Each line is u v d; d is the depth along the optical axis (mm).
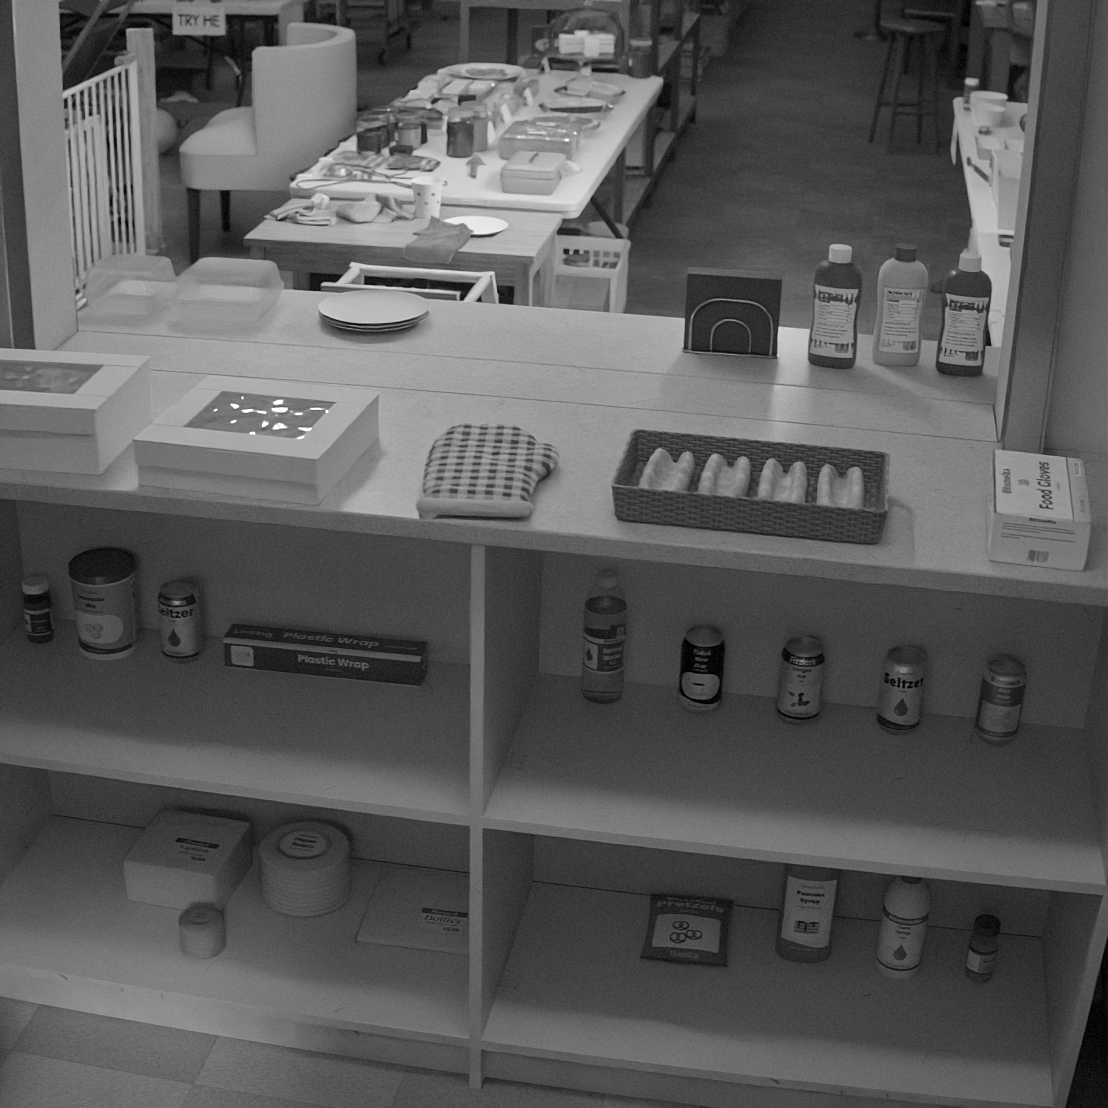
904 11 10942
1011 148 5255
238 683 2788
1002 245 4267
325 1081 2702
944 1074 2586
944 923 2909
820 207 7482
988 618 2662
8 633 2906
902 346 2802
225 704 2730
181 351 2816
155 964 2787
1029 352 2392
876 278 6564
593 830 2450
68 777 3113
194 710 2712
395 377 2720
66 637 2909
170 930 2868
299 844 2932
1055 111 2245
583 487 2359
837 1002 2739
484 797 2472
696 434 2399
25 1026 2785
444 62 10362
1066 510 2165
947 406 2664
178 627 2803
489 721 2452
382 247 4204
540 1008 2720
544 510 2291
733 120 9039
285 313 2993
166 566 2887
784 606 2716
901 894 2727
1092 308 2431
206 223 7073
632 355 2831
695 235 7017
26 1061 2710
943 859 2395
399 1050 2729
